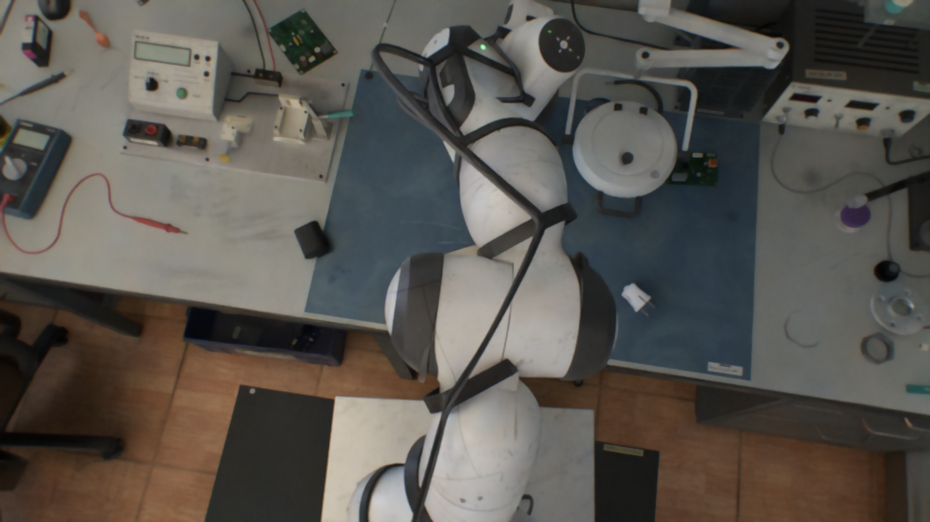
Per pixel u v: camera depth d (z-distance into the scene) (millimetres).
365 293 1281
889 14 975
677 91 1374
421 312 617
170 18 1458
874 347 1257
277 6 1468
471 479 632
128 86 1409
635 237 1315
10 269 1294
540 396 2019
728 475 1956
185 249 1307
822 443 1984
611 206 1334
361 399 1219
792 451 1977
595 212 1330
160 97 1343
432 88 813
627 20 1461
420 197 1338
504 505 671
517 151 676
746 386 1236
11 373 1461
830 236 1319
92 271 1293
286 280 1289
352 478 1180
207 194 1340
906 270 1300
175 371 2037
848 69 1263
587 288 641
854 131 1369
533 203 636
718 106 1361
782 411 1539
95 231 1317
